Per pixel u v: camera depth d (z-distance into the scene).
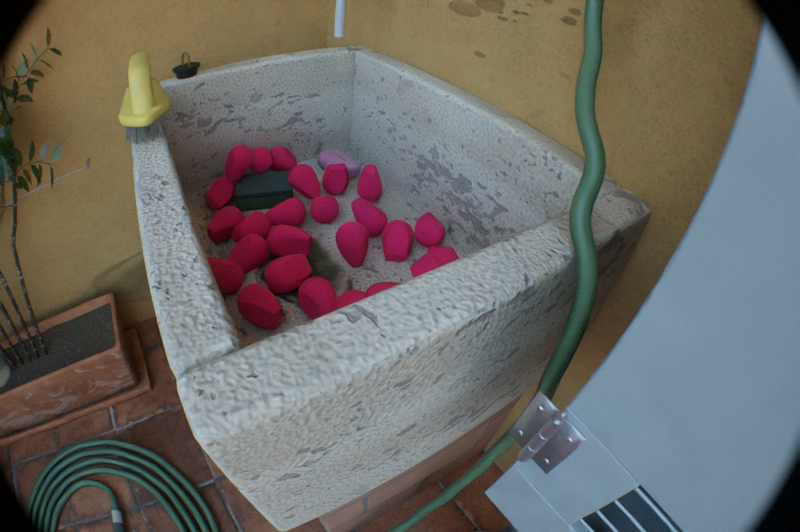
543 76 0.423
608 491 0.164
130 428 0.738
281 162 0.679
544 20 0.385
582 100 0.269
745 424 0.093
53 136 0.548
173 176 0.313
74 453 0.641
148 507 0.612
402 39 0.607
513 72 0.458
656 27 0.277
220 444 0.168
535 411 0.198
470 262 0.265
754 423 0.089
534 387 0.624
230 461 0.183
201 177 0.643
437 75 0.575
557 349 0.301
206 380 0.182
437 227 0.571
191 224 0.271
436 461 0.603
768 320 0.083
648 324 0.128
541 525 0.224
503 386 0.391
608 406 0.155
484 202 0.528
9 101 0.426
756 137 0.073
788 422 0.075
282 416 0.183
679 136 0.308
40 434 0.637
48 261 0.681
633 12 0.290
